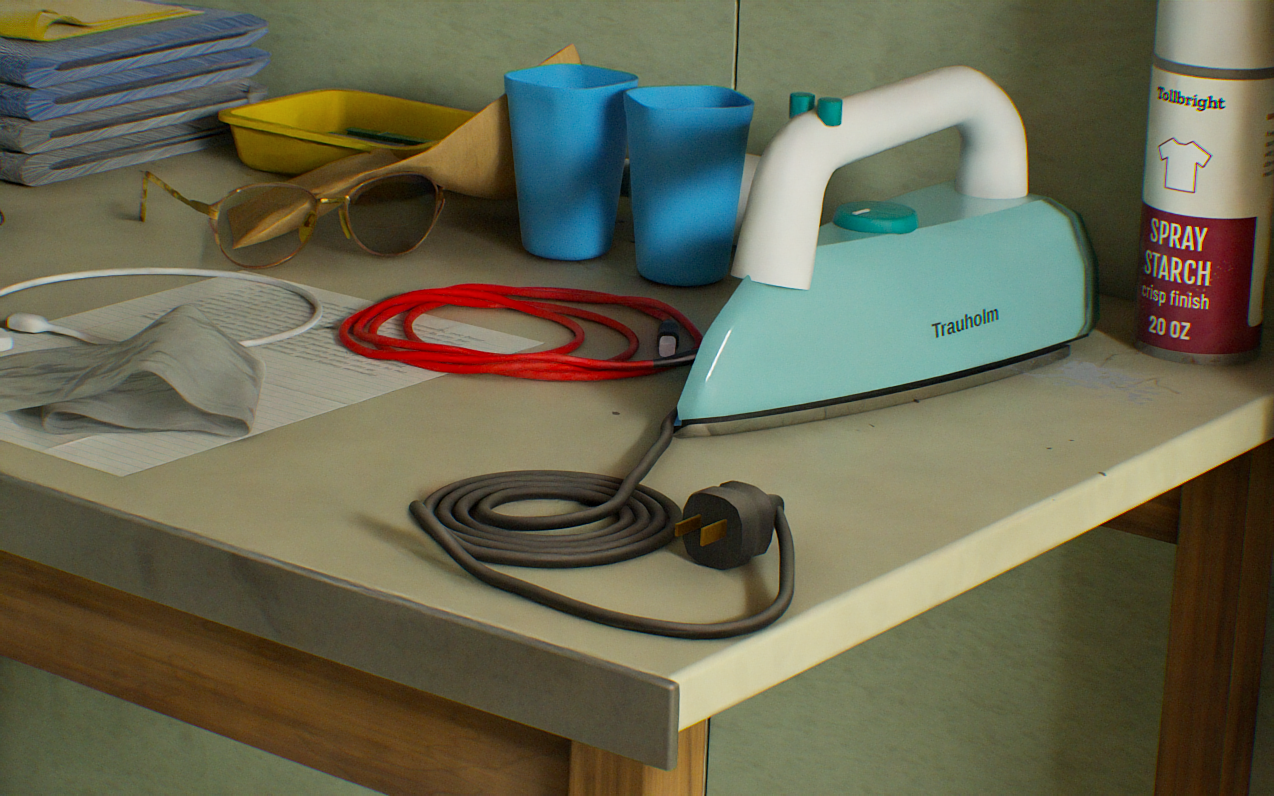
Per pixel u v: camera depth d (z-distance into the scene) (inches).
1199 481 65.89
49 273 68.46
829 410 59.86
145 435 57.68
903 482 56.46
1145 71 68.25
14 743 95.99
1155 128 63.84
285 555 51.84
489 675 49.02
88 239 71.40
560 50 71.76
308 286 67.99
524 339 64.53
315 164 76.80
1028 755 73.70
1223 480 65.54
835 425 59.60
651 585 51.03
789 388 59.34
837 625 50.72
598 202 70.14
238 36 81.60
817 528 53.94
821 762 77.42
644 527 53.23
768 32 74.01
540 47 78.18
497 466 56.64
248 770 89.86
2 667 95.59
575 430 58.81
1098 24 68.71
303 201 69.35
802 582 51.37
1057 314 63.93
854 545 53.16
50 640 57.98
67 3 81.06
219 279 68.33
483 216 74.54
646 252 68.66
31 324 63.45
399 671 50.18
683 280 68.51
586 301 67.31
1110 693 72.00
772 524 51.98
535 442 58.04
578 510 54.47
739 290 59.01
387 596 50.08
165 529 52.82
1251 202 63.52
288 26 83.12
